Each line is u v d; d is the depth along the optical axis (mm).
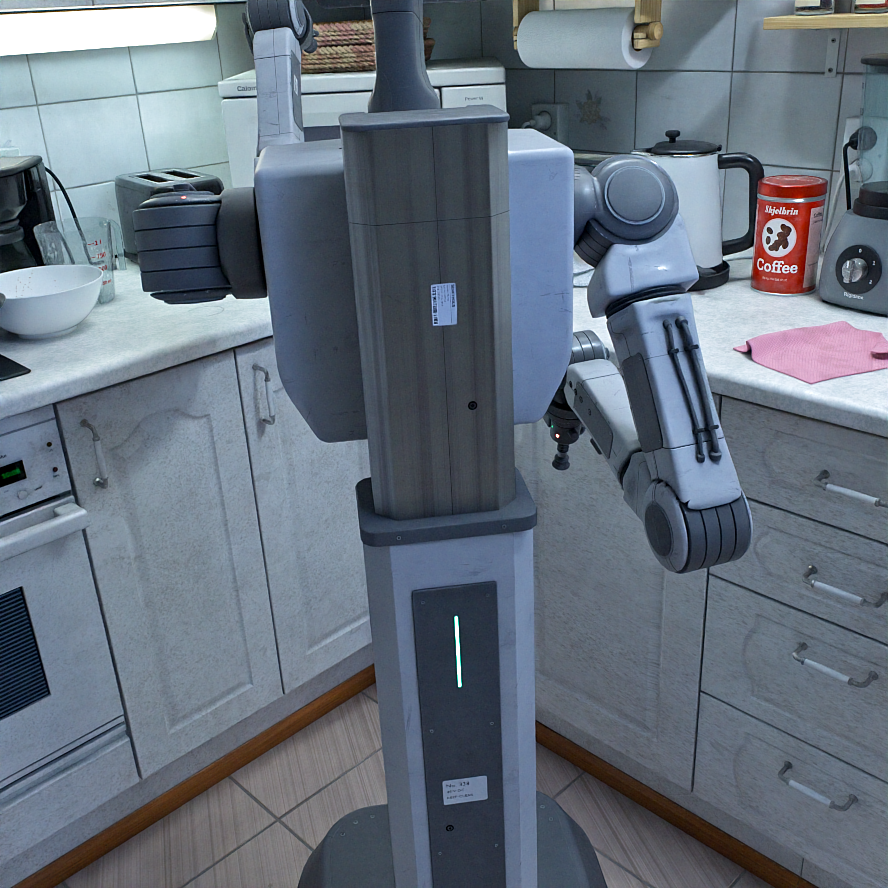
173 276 938
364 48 1805
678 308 972
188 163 2076
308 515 1772
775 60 1689
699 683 1487
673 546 964
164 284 942
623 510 1480
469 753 981
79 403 1401
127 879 1668
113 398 1436
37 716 1483
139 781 1745
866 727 1293
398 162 756
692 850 1666
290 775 1875
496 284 809
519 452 1604
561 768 1857
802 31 1641
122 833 1735
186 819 1786
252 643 1757
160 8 1869
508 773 1001
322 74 1815
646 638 1533
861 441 1167
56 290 1609
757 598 1353
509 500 903
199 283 943
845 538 1225
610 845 1684
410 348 818
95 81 1892
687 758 1554
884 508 1174
